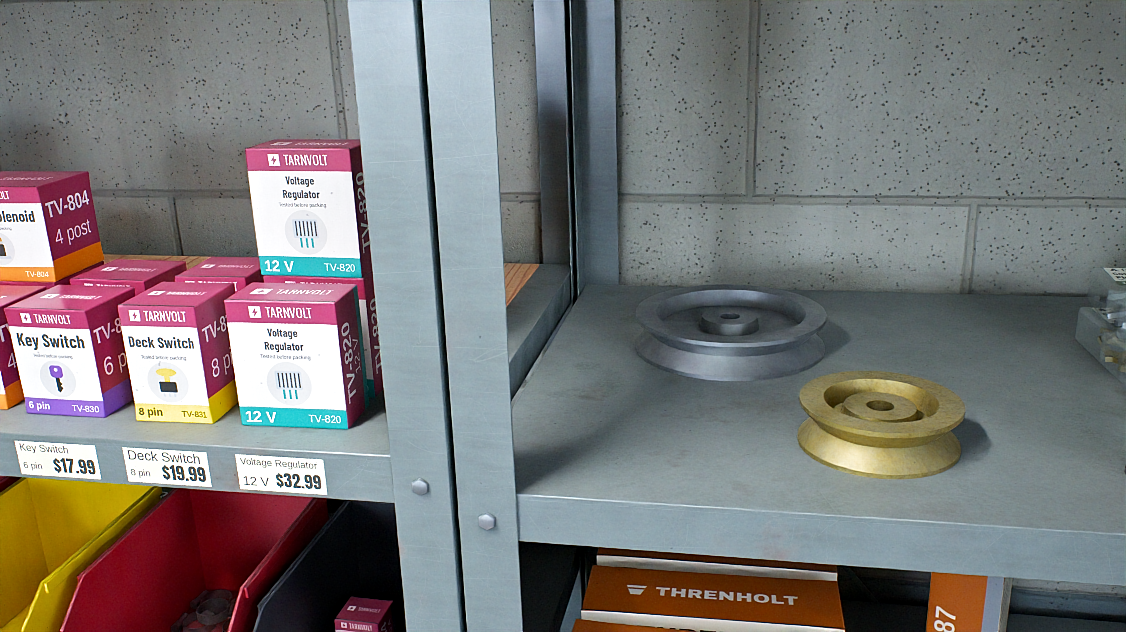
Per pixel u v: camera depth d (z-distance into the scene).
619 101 0.951
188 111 1.036
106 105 1.051
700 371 0.754
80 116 1.061
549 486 0.599
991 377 0.739
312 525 0.913
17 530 0.963
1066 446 0.629
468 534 0.603
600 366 0.784
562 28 0.926
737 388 0.734
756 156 0.943
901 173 0.924
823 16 0.894
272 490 0.623
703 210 0.969
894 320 0.867
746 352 0.747
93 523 0.979
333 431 0.635
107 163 1.073
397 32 0.514
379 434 0.629
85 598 0.808
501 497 0.591
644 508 0.579
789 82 0.917
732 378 0.747
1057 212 0.909
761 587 0.754
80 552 0.840
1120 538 0.531
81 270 0.758
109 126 1.059
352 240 0.651
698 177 0.960
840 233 0.952
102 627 0.831
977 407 0.689
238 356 0.632
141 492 0.957
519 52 0.954
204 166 1.053
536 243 1.011
